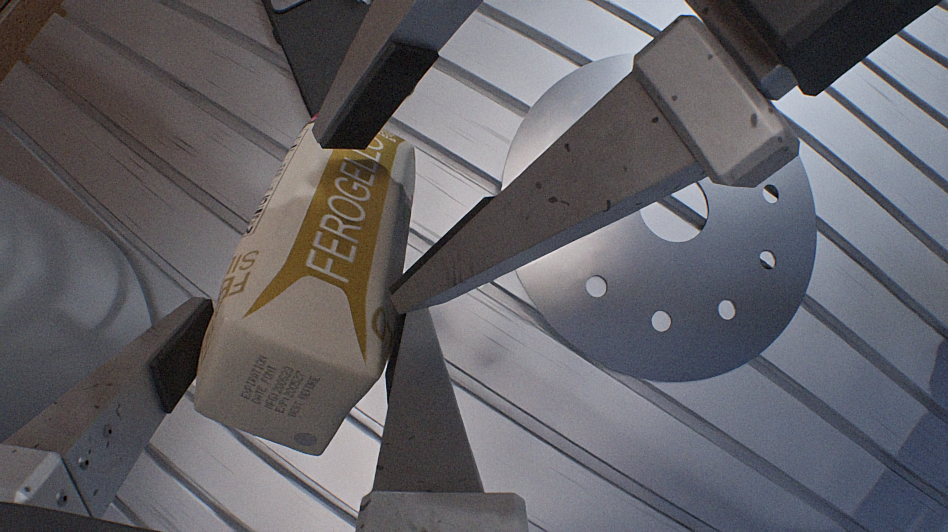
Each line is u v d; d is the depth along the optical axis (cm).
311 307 10.6
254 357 10.3
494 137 37.0
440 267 10.0
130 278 34.4
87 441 7.8
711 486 33.1
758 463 34.3
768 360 34.2
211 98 38.3
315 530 33.6
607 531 33.0
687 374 34.1
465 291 11.3
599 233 35.7
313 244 11.6
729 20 6.1
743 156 6.0
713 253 35.2
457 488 7.3
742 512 32.7
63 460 7.1
